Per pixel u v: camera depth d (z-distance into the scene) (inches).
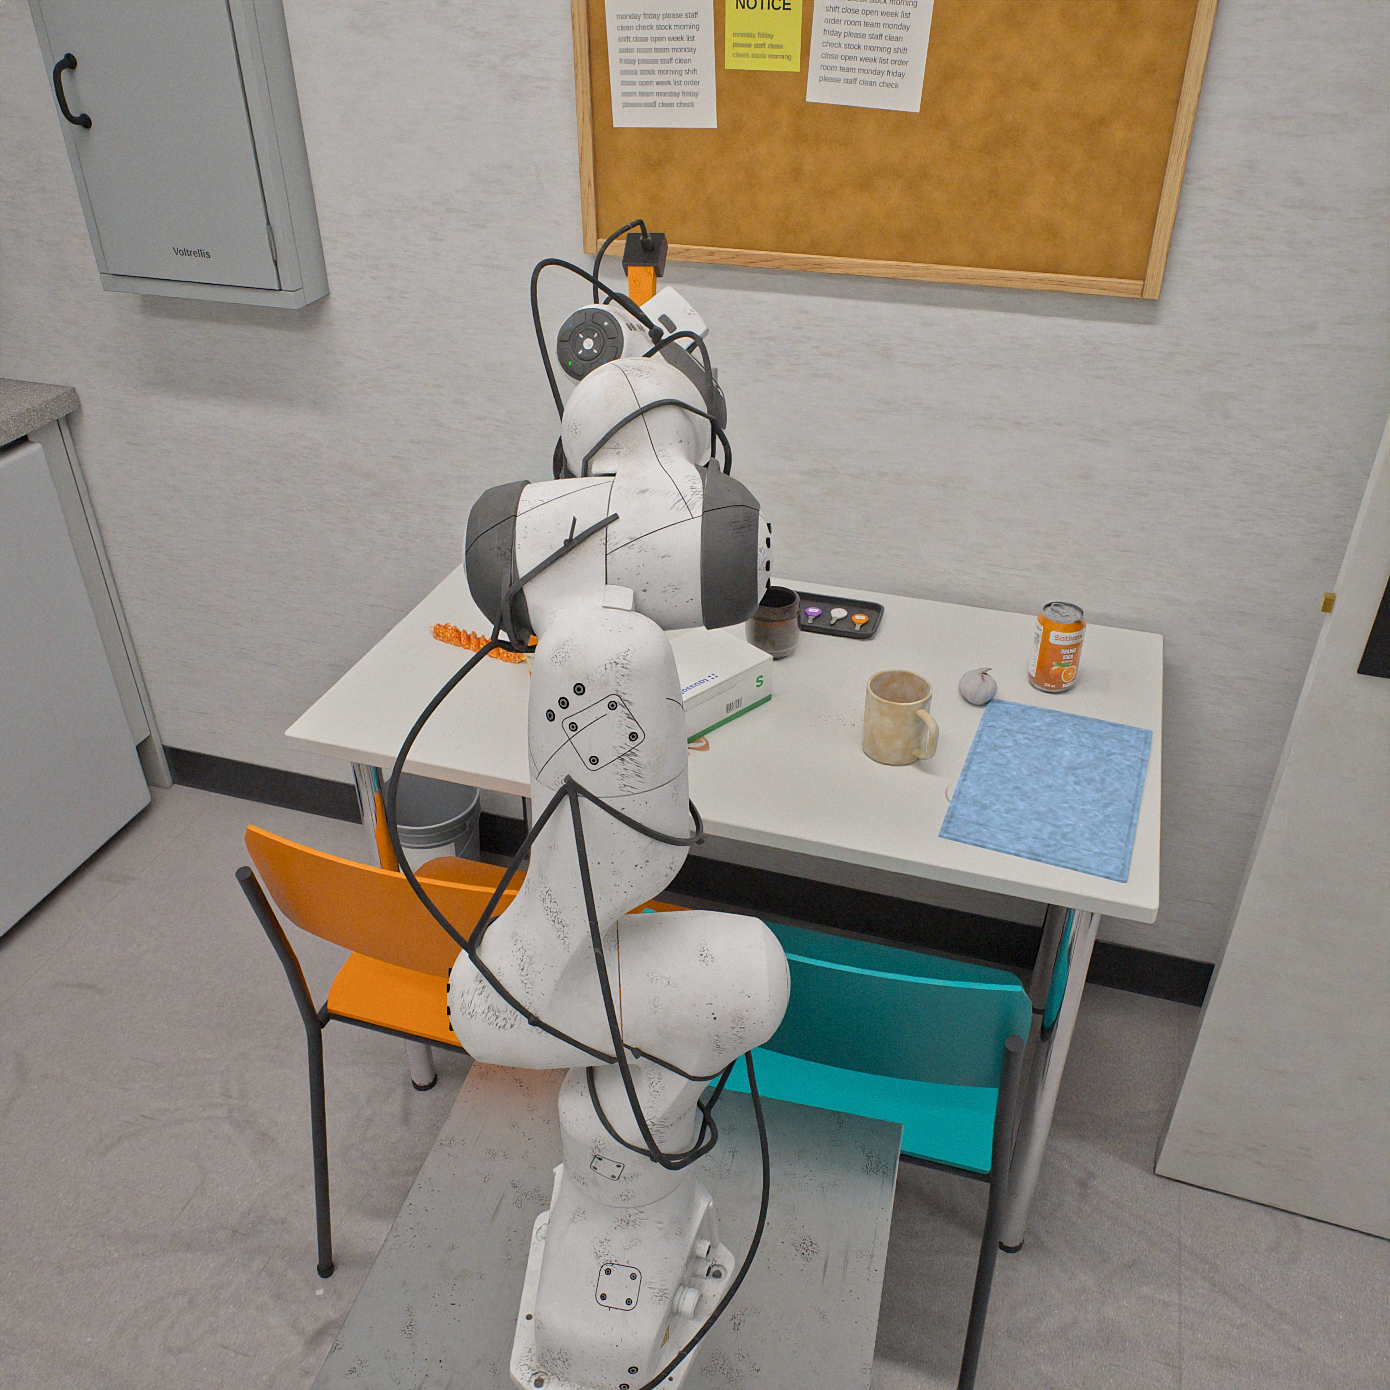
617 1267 39.61
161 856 100.57
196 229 74.43
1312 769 58.18
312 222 75.46
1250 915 63.53
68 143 74.18
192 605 96.71
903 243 65.73
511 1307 42.49
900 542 75.50
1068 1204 74.10
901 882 89.62
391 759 62.72
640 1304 39.35
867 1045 50.41
